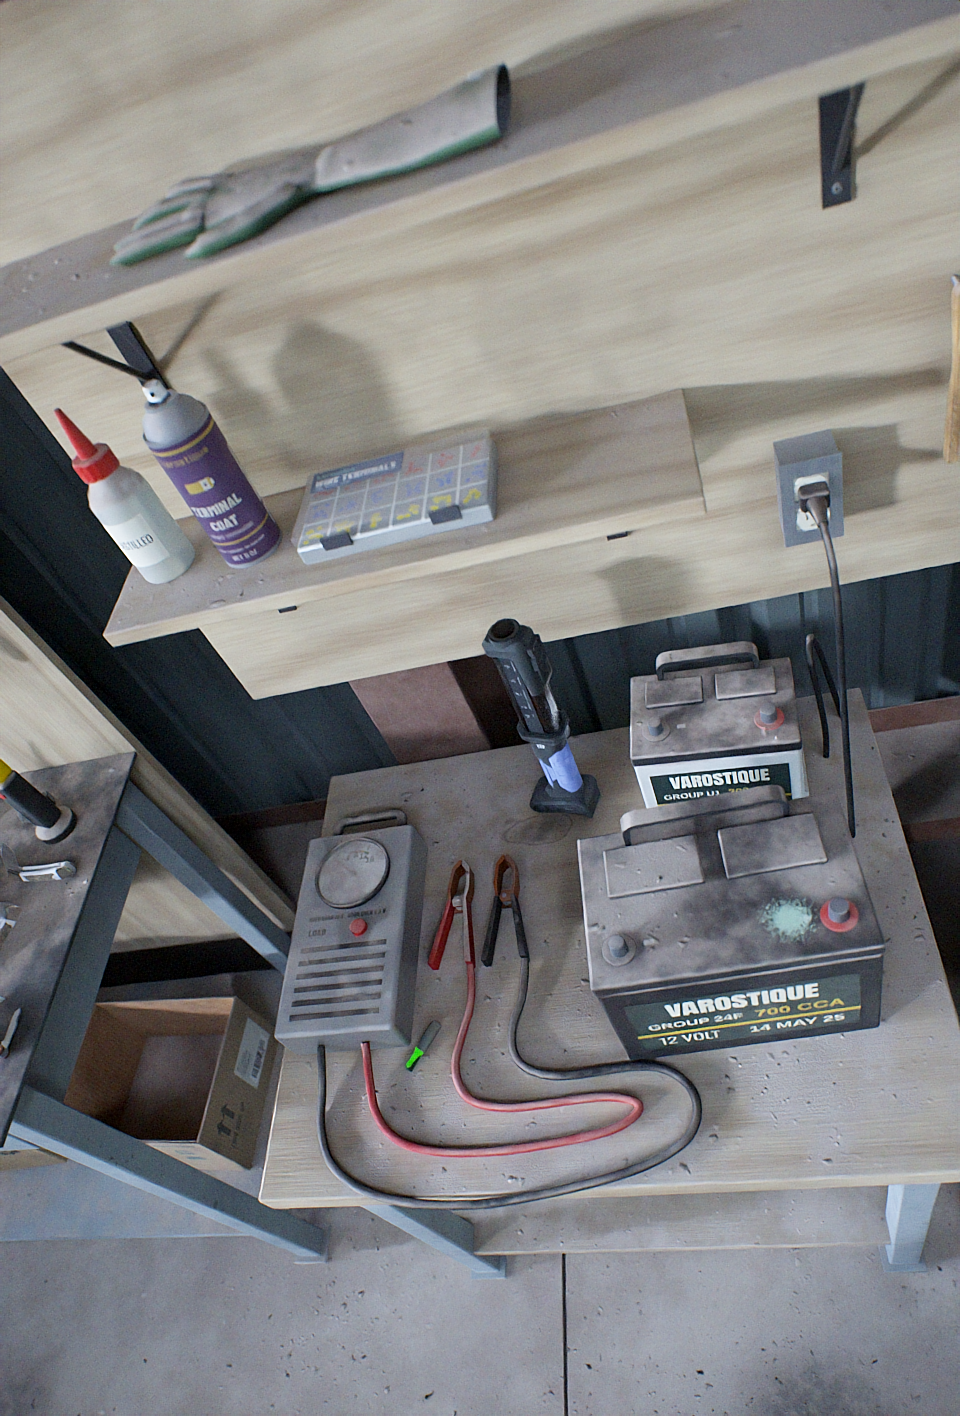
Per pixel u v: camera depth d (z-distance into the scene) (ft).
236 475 2.900
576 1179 3.186
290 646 3.971
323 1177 3.465
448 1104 3.494
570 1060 3.455
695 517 3.367
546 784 4.186
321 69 2.319
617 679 5.113
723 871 3.001
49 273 2.516
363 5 2.213
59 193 2.570
